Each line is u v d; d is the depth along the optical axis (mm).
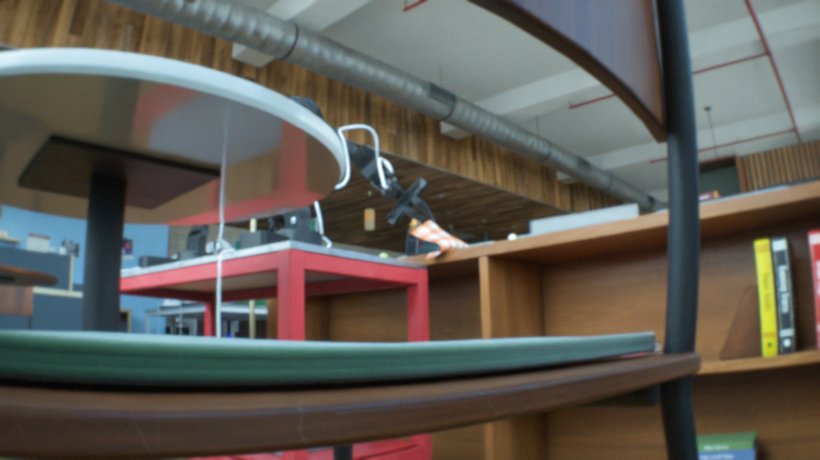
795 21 4173
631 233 1221
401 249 12348
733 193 4739
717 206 1064
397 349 201
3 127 584
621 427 1403
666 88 342
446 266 1629
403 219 9514
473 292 1807
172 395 144
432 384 204
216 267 1331
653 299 1403
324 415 137
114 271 763
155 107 580
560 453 1512
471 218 9576
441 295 1893
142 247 7384
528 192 8380
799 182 4202
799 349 1021
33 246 6216
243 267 1266
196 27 3794
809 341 1094
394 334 2011
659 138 358
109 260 758
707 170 4921
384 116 6355
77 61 479
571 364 309
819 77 5536
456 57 5654
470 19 4941
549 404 196
